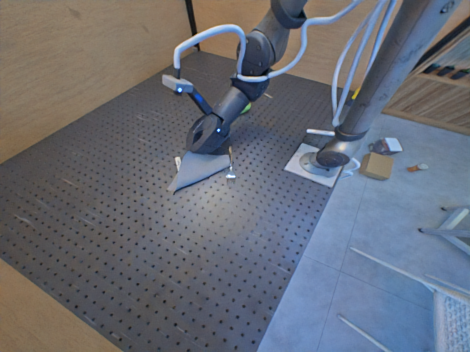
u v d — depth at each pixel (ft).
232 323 0.920
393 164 4.632
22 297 0.890
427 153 4.840
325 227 3.758
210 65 2.196
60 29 1.217
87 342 0.825
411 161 4.691
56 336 0.789
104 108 1.760
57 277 1.014
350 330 2.897
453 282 3.271
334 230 3.728
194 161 1.313
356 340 2.835
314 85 2.012
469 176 4.475
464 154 4.841
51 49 1.242
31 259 1.060
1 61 1.094
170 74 2.082
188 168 1.262
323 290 3.176
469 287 3.234
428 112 5.035
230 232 1.158
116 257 1.072
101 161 1.432
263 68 0.804
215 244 1.119
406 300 3.118
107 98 1.792
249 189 1.357
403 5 0.455
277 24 0.642
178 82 0.719
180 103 1.816
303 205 1.263
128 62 1.740
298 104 1.836
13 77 1.176
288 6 0.578
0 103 1.202
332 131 1.643
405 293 3.172
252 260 1.075
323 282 3.240
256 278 1.026
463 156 4.805
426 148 4.931
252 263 1.066
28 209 1.217
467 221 3.872
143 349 0.865
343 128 0.903
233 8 1.727
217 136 1.166
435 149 4.918
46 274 1.021
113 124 1.648
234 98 1.003
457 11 1.157
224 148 1.520
